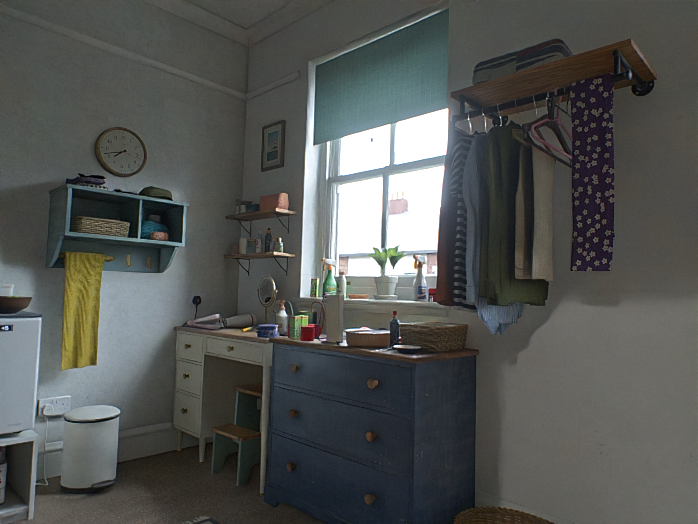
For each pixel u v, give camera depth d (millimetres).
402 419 1813
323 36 2970
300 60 3106
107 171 2788
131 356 2866
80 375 2667
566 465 1846
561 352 1887
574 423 1837
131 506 2225
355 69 2818
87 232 2471
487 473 2059
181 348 2973
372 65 2729
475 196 1610
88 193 2528
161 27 3053
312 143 3055
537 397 1938
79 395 2661
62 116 2638
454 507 1947
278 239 2957
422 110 2471
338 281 2744
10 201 2458
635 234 1740
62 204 2435
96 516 2119
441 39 2421
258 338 2428
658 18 1738
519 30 2098
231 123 3399
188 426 2855
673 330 1643
